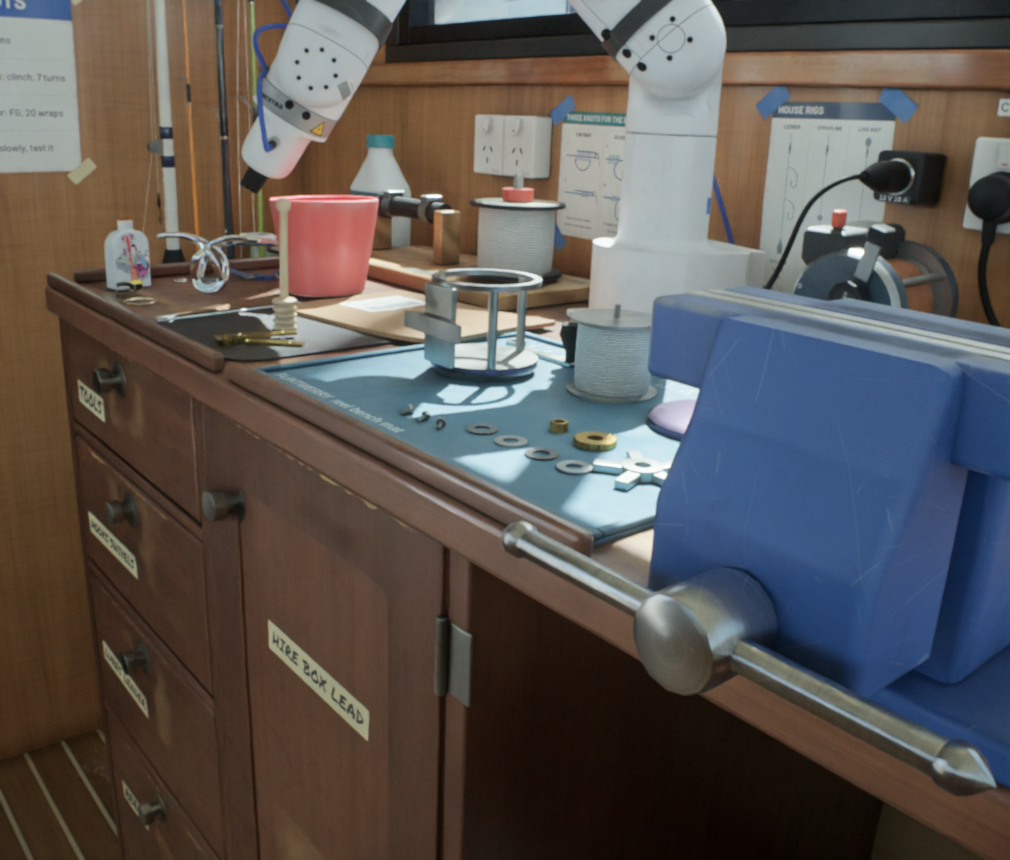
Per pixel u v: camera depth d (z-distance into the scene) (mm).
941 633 298
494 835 554
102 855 1381
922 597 262
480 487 451
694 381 313
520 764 552
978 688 297
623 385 631
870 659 251
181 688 885
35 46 1328
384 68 1389
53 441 1495
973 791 203
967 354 254
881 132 841
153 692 960
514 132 1160
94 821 1448
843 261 697
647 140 812
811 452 263
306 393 613
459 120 1298
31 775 1541
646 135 812
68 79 1367
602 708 589
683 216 824
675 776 666
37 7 1316
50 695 1599
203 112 1510
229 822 846
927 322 296
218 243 949
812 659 258
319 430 565
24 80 1331
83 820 1449
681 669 254
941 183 804
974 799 278
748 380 281
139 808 1004
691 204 824
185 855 978
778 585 263
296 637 665
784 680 237
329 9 787
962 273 807
